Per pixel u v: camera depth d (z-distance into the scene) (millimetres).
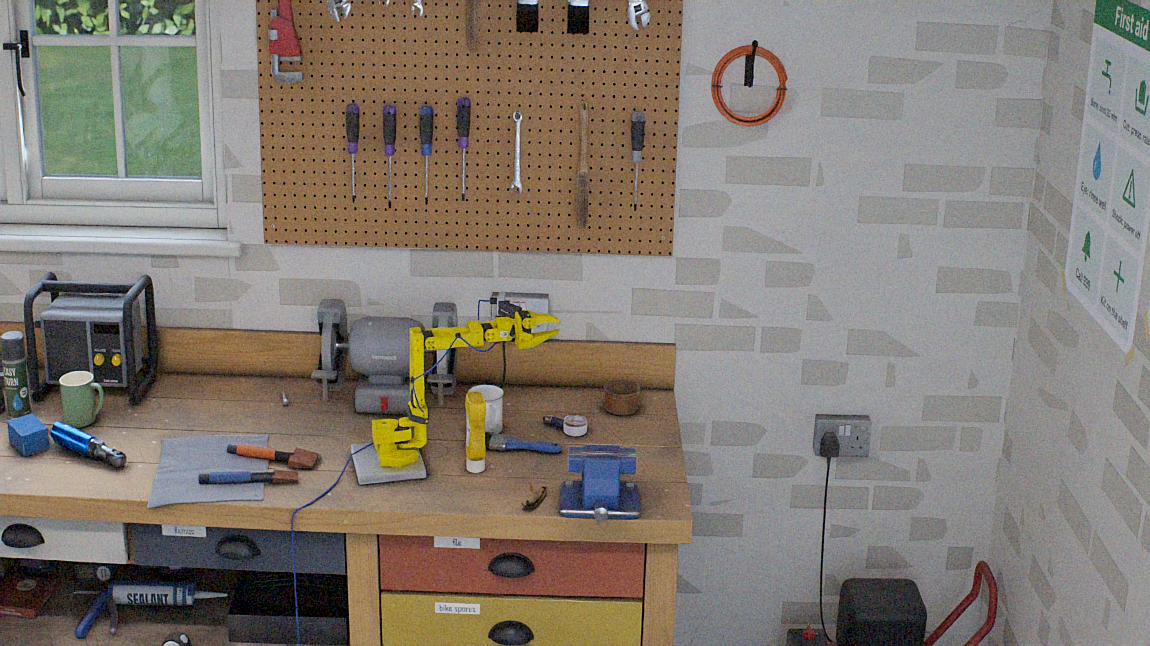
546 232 3304
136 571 3384
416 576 2907
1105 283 2829
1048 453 3160
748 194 3307
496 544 2887
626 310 3389
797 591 3624
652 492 2937
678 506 2885
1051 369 3155
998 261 3362
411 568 2902
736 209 3317
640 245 3316
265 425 3152
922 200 3314
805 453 3507
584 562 2901
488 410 3127
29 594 3210
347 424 3176
